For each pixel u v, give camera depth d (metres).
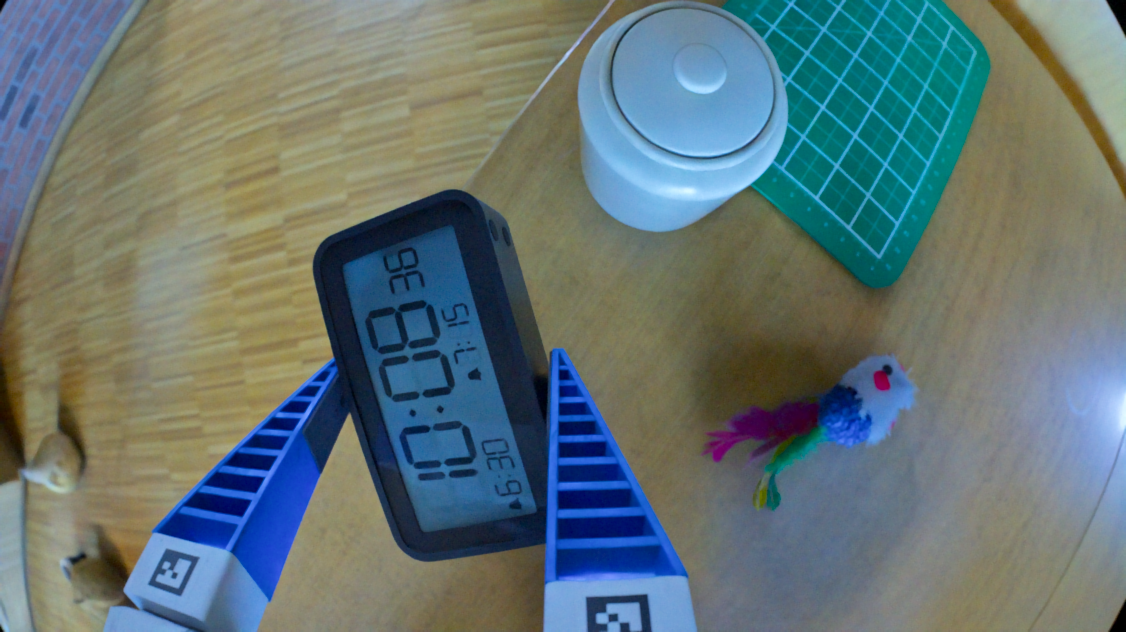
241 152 1.019
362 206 1.011
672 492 0.259
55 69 0.838
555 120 0.261
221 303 1.016
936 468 0.255
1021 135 0.255
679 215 0.204
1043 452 0.253
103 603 0.866
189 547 0.105
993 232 0.255
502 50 1.008
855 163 0.254
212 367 1.016
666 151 0.155
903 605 0.254
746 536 0.258
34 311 1.035
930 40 0.254
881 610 0.255
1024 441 0.253
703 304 0.259
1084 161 0.253
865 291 0.257
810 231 0.255
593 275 0.260
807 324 0.258
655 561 0.116
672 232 0.260
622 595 0.100
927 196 0.253
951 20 0.253
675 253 0.260
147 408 1.020
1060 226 0.253
